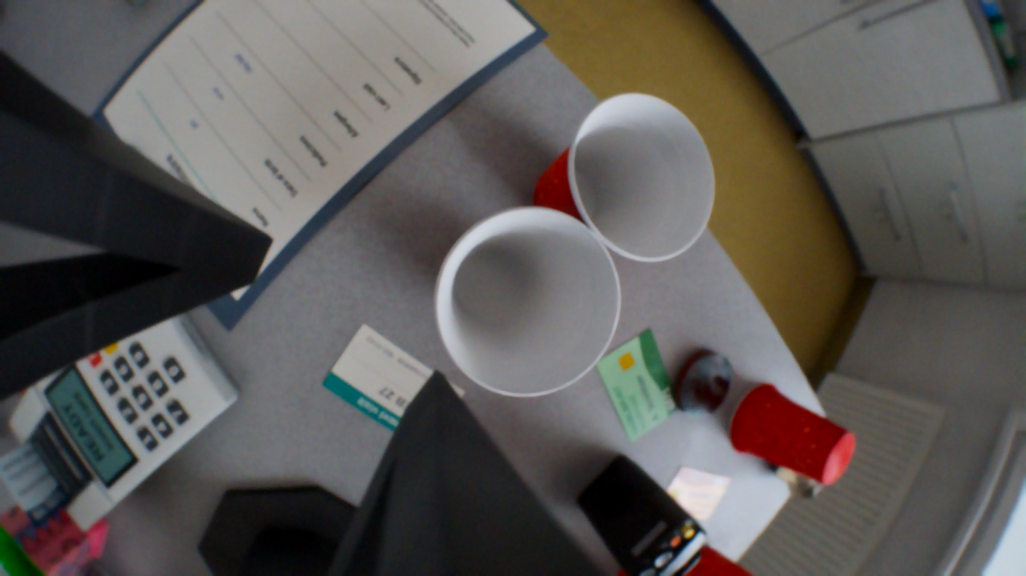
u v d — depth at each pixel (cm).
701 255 30.2
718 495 33.1
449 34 24.2
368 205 24.3
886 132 85.0
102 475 14.3
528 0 98.6
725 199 117.6
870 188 106.2
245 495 22.2
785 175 124.6
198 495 22.0
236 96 21.1
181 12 19.3
